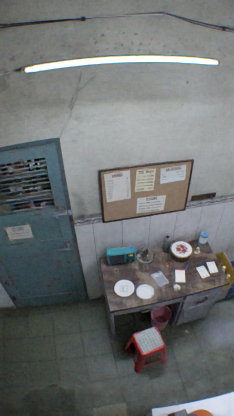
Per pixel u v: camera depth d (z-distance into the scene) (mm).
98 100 1533
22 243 2193
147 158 1877
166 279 2240
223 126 1806
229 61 1466
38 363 2333
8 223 2029
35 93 1421
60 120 1570
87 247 2361
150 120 1686
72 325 2700
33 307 2866
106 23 1220
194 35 1327
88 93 1491
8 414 1844
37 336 2583
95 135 1686
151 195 2092
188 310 2408
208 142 1878
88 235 2265
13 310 2823
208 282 2201
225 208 2395
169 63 1442
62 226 2145
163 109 1648
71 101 1504
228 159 2018
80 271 2571
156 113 1659
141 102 1591
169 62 1437
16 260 2324
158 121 1700
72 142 1685
